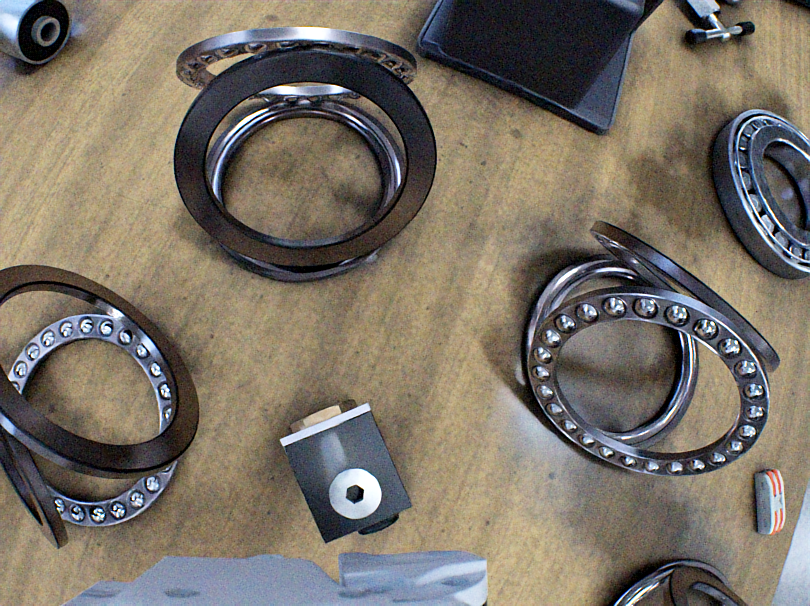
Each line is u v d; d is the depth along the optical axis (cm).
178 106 25.6
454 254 25.1
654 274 23.7
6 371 22.2
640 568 22.8
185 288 23.8
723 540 23.3
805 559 108.2
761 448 24.5
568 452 23.7
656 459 20.4
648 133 27.6
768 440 24.6
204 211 20.1
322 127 25.9
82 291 20.1
